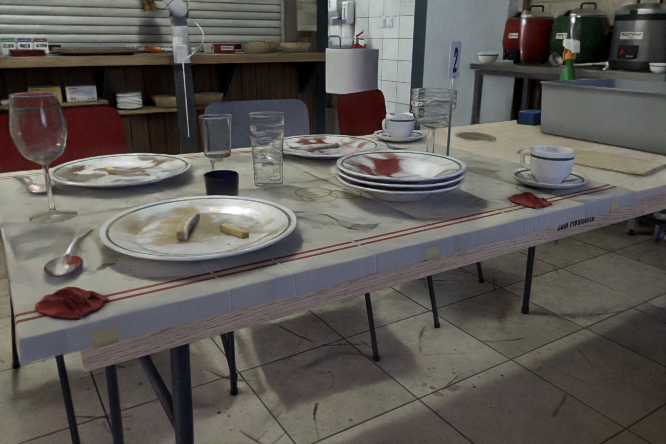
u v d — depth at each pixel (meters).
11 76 3.208
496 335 1.964
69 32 3.506
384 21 5.320
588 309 2.156
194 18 3.894
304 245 0.752
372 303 2.195
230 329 0.677
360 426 1.501
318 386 1.672
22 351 0.518
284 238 0.778
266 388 1.661
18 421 1.511
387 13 5.276
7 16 3.309
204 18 3.931
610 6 3.438
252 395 1.628
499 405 1.590
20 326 0.538
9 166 1.551
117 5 3.608
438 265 0.845
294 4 4.056
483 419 1.531
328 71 2.452
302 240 0.771
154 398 1.611
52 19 3.435
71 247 0.700
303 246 0.749
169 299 0.595
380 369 1.759
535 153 1.040
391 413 1.554
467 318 2.082
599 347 1.891
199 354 1.836
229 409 1.566
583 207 0.946
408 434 1.472
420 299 2.231
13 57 2.918
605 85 1.771
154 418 1.527
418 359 1.815
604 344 1.910
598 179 1.115
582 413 1.557
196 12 3.885
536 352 1.859
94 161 1.162
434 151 1.377
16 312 0.565
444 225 0.835
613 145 1.459
